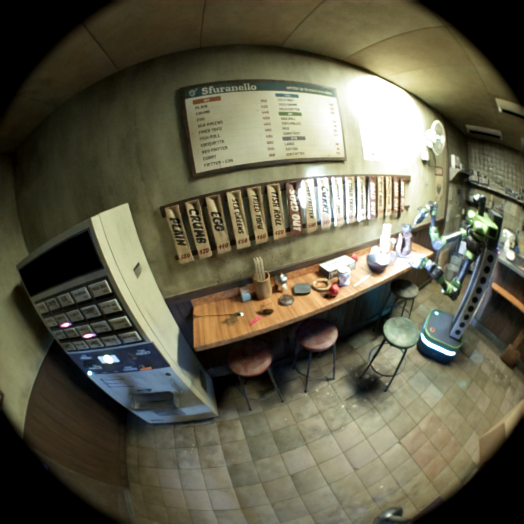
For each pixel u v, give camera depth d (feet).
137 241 2.610
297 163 3.064
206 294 3.489
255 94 2.304
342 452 2.462
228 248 3.220
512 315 1.885
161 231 2.842
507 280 2.278
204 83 1.994
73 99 1.126
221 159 2.648
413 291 4.204
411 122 3.285
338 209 3.575
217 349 4.235
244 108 2.377
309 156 3.020
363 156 3.354
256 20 1.086
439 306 5.481
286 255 3.747
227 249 3.222
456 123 3.469
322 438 2.941
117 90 1.523
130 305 1.943
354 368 4.554
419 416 2.460
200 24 0.973
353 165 3.378
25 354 1.008
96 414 2.255
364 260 4.153
